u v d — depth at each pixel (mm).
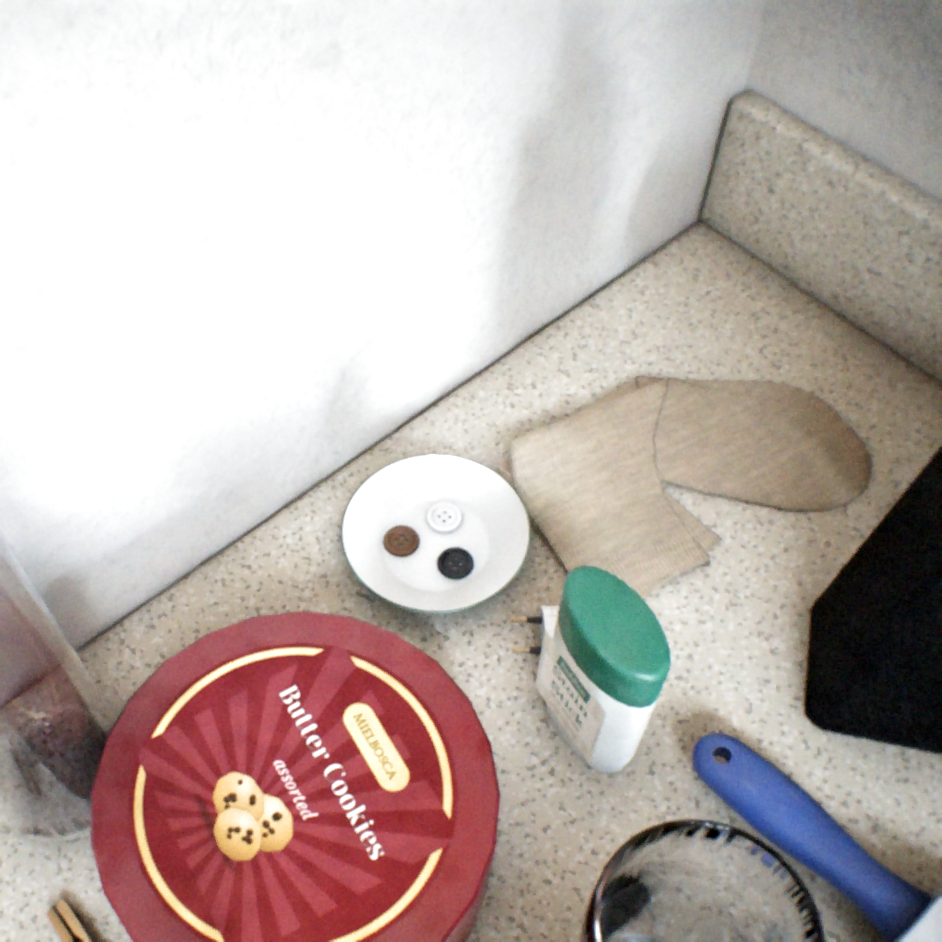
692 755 568
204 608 666
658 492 671
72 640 660
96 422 544
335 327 615
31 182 429
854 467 671
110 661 654
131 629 663
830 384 709
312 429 669
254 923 494
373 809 516
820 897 552
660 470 678
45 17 388
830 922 546
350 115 512
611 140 661
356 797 519
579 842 576
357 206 558
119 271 488
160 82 436
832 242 705
